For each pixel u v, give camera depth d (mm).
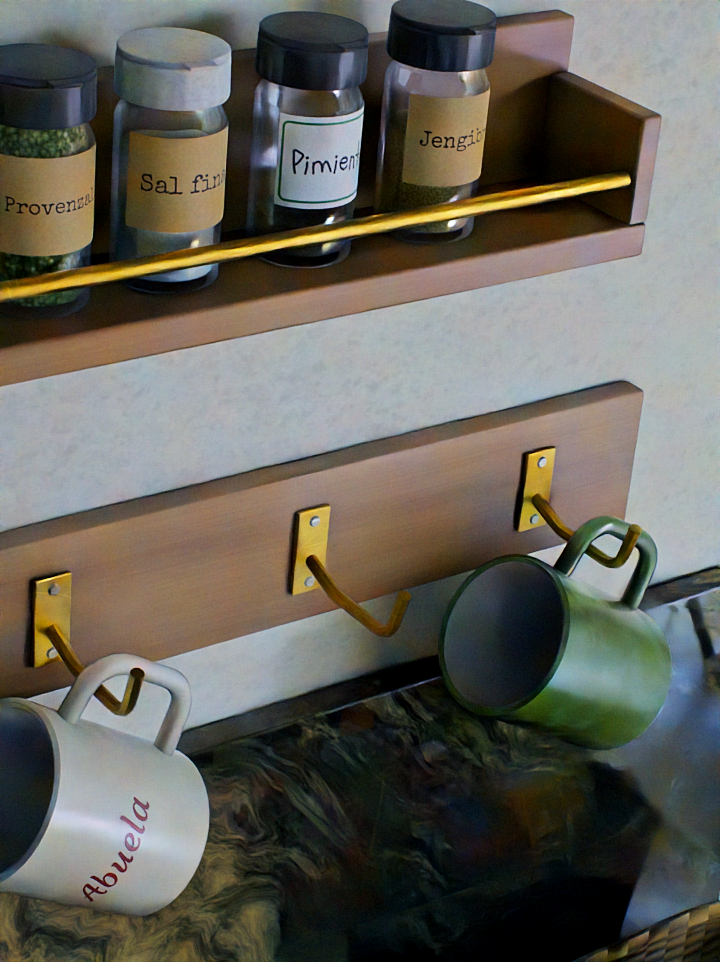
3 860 1005
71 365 879
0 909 1060
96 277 871
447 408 1118
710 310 1199
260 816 1135
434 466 1107
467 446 1114
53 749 953
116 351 889
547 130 1054
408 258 969
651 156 1013
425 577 1136
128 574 1024
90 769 963
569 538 1135
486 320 1108
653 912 1368
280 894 1168
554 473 1159
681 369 1206
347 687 1151
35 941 1082
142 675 949
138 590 1031
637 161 1010
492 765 1222
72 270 868
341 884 1192
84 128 868
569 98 1037
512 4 1034
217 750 1098
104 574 1016
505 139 1046
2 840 1013
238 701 1121
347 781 1161
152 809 985
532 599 1169
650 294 1168
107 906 999
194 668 1094
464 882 1251
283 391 1052
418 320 1082
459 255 977
